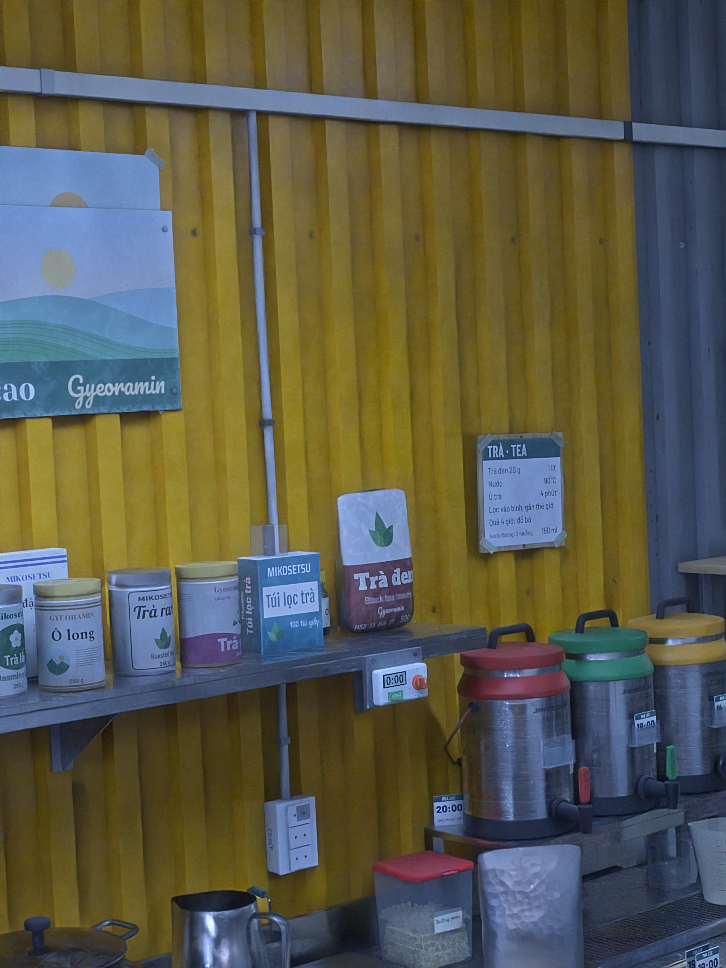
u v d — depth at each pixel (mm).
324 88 3225
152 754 3030
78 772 2938
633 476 3769
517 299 3575
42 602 2640
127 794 2973
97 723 2800
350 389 3271
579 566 3692
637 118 3799
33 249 2843
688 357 3914
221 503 3105
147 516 3019
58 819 2889
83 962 2456
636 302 3803
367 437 3328
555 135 3603
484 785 3228
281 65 3163
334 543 3278
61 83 2853
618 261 3732
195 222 3075
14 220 2821
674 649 3499
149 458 3020
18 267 2826
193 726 3056
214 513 3107
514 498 3533
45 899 2893
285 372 3175
